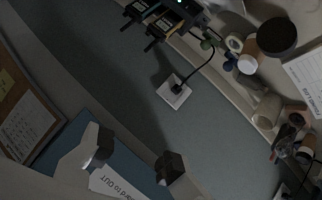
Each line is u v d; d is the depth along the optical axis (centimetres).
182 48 64.6
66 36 58.4
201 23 52.8
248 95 62.7
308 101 41.8
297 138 57.2
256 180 61.9
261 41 34.9
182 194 11.1
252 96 61.5
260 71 50.8
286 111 50.4
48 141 48.9
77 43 58.8
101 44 60.5
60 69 55.8
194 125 61.3
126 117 57.3
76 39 59.0
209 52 61.0
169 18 48.3
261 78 52.4
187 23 49.0
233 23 45.2
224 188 58.8
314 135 46.6
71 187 5.7
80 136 43.6
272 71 47.2
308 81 37.8
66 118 51.6
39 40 56.0
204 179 58.1
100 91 57.2
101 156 9.5
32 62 54.0
